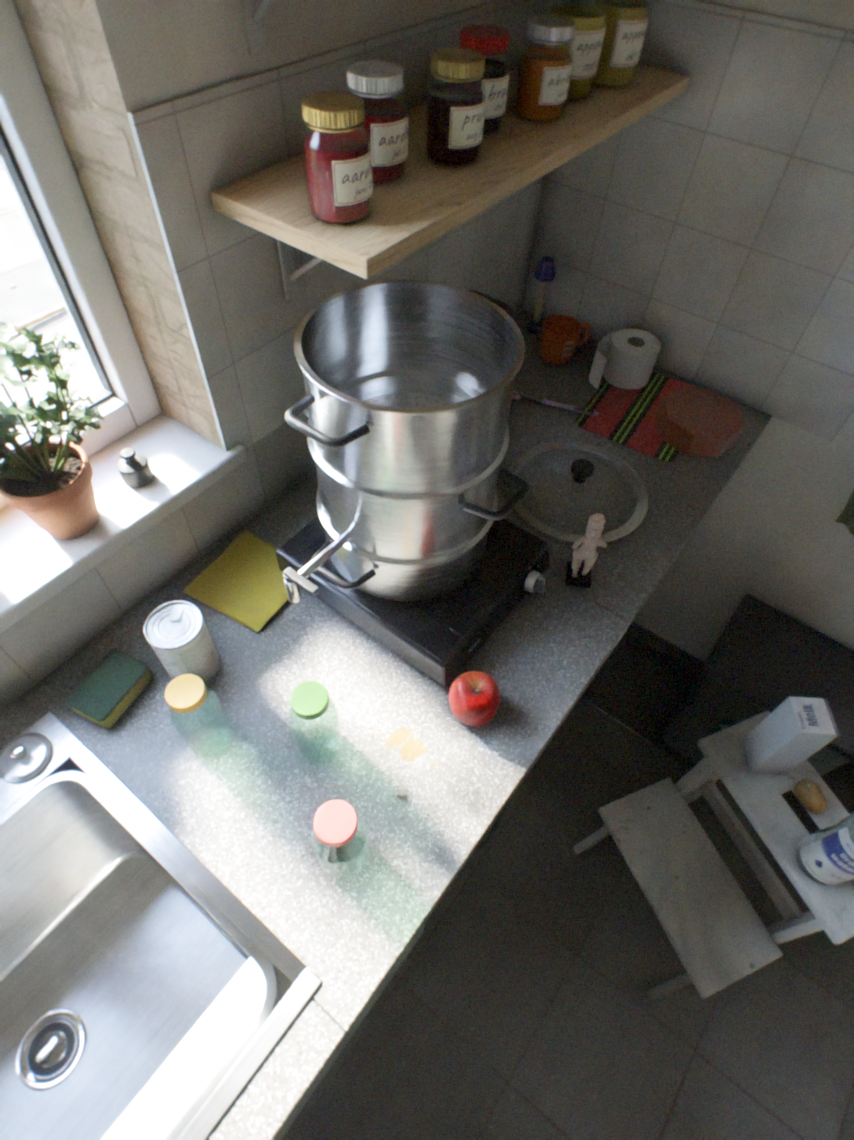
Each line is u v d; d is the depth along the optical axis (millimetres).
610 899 1593
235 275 825
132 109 633
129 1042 893
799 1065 1404
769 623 1580
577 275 1403
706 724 1650
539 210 1365
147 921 984
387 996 1454
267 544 1065
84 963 948
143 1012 914
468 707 845
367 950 722
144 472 915
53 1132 834
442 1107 1340
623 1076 1382
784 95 1001
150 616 853
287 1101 640
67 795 852
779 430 1347
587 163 1245
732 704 1531
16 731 863
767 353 1258
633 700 1928
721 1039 1427
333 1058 1228
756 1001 1473
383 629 917
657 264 1283
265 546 1062
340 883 763
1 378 664
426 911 748
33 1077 866
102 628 959
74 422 744
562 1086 1368
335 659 947
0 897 851
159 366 938
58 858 909
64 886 953
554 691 927
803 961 1526
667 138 1136
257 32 679
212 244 775
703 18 1004
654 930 1554
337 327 801
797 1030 1442
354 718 891
